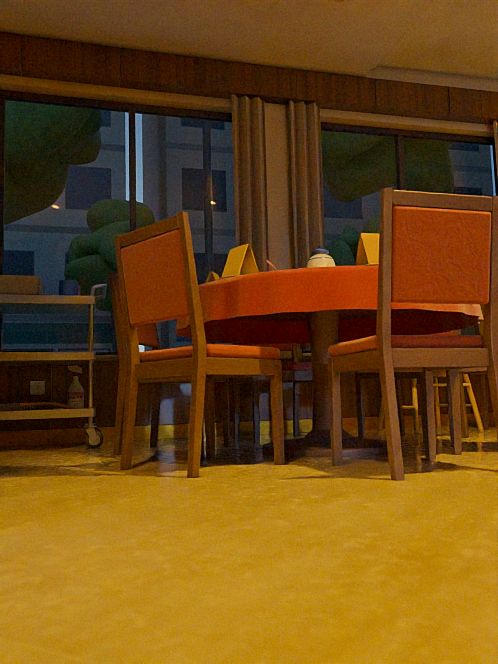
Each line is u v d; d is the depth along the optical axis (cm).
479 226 200.2
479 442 310.5
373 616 72.9
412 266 193.6
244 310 233.4
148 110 434.9
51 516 141.4
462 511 134.5
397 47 453.2
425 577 87.6
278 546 107.2
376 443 271.8
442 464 221.0
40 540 117.4
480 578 86.7
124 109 432.1
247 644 65.6
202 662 61.6
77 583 89.2
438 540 109.0
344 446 261.9
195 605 78.2
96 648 65.9
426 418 237.7
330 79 453.0
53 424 384.1
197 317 208.5
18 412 324.7
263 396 421.5
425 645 64.4
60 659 63.4
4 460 282.4
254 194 433.1
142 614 75.6
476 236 200.0
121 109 432.0
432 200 195.3
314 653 63.0
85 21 387.2
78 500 162.7
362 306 222.9
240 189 432.3
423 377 239.8
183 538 115.2
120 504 154.4
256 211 430.5
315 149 445.6
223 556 101.5
